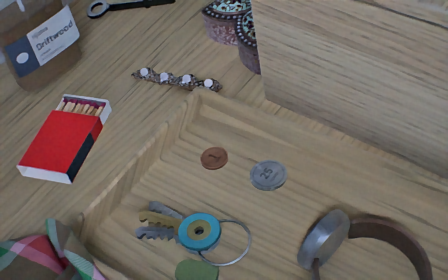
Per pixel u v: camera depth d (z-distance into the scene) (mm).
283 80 480
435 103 402
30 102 545
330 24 413
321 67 445
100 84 547
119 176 453
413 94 408
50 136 501
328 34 420
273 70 479
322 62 441
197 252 425
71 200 474
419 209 425
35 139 501
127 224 449
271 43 461
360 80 429
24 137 520
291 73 469
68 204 472
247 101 512
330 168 455
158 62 554
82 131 500
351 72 430
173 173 472
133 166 460
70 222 462
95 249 440
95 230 449
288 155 467
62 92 547
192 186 462
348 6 394
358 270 404
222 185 459
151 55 561
